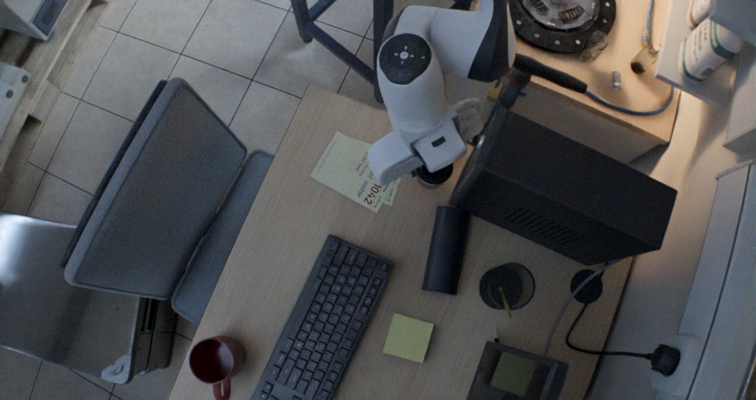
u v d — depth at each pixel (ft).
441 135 2.644
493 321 3.319
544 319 3.315
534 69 3.228
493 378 2.588
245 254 3.420
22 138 6.123
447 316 3.330
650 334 2.812
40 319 4.637
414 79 2.273
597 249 2.889
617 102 3.587
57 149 6.160
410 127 2.590
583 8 3.636
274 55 6.336
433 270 3.278
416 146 2.649
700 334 2.094
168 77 6.312
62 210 6.010
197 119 3.471
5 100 5.460
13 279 4.713
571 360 3.261
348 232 3.439
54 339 4.601
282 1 6.480
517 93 3.609
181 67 6.330
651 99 3.591
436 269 3.271
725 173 2.376
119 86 6.301
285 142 3.558
